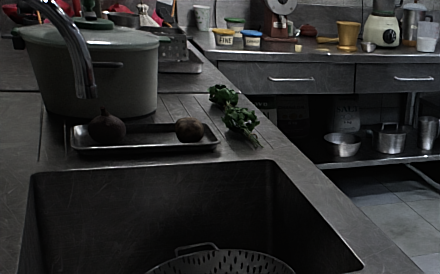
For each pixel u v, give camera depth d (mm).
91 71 824
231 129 1419
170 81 1853
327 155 3020
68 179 1114
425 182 3623
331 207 1054
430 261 2662
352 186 3449
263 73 2585
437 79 2999
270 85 2619
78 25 1372
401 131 3128
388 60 2813
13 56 1929
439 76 2998
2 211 933
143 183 1175
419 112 3750
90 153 1180
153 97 1477
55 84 1348
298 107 3143
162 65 1932
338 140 3155
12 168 1095
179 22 2957
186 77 1928
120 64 1317
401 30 3307
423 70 2941
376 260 883
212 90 1618
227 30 2578
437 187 3559
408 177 3680
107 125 1223
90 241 1176
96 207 1155
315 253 1072
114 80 1362
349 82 2784
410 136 3492
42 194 1105
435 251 2760
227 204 1270
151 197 1193
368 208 3165
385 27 2939
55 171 1100
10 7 2390
